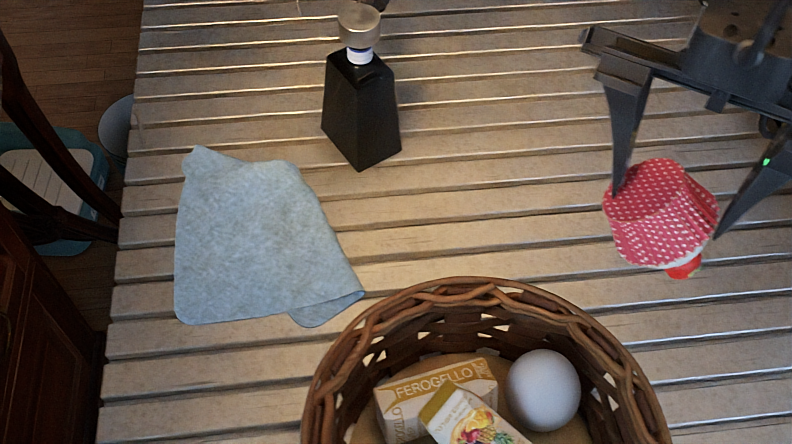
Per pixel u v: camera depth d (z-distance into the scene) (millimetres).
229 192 762
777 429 654
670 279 739
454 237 760
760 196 419
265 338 690
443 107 876
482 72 899
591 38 440
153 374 666
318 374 561
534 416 593
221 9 950
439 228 766
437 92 877
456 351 673
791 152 389
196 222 756
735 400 669
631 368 579
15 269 1139
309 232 750
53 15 2229
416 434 607
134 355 682
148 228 755
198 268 728
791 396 672
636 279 738
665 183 452
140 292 713
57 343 1300
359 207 778
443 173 808
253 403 654
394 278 730
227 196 762
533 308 610
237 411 649
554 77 897
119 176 1891
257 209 753
